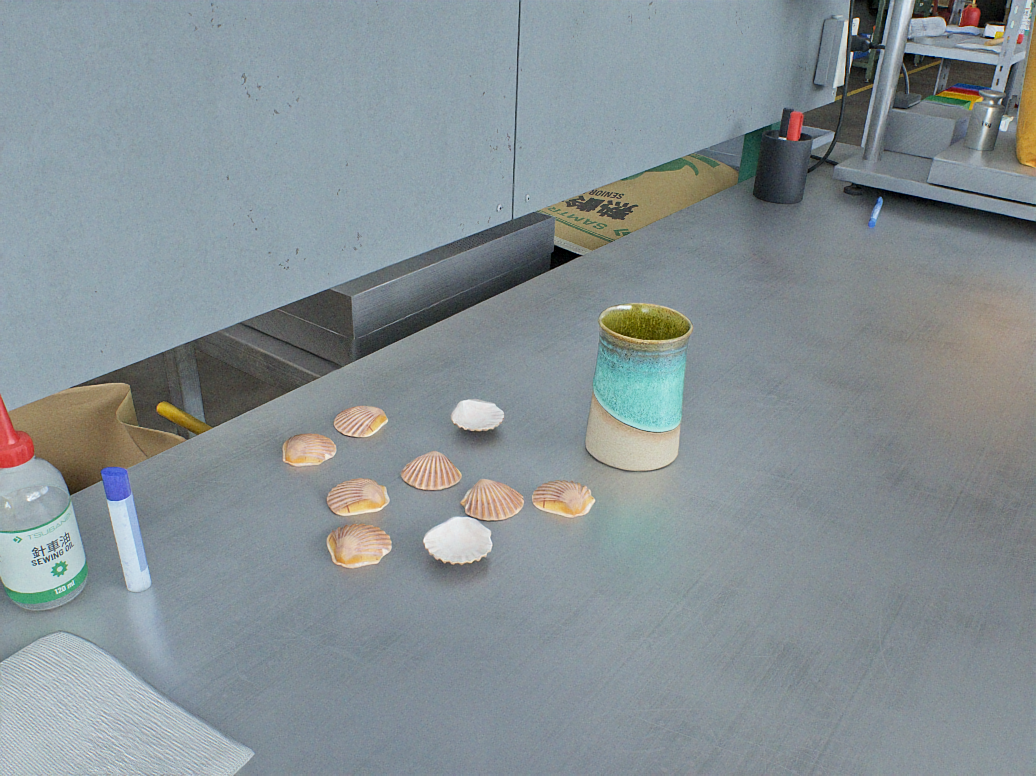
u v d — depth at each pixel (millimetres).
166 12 605
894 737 486
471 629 551
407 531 635
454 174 911
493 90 918
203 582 579
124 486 532
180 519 636
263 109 697
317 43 719
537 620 560
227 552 606
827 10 1613
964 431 789
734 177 1782
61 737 453
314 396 802
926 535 651
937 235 1296
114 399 1144
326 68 734
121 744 454
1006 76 3149
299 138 735
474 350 897
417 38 807
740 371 878
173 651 524
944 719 498
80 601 557
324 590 577
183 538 618
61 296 610
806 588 595
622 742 479
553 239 1447
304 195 759
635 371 676
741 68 1389
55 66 557
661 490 692
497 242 1324
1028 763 471
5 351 590
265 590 574
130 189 627
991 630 563
